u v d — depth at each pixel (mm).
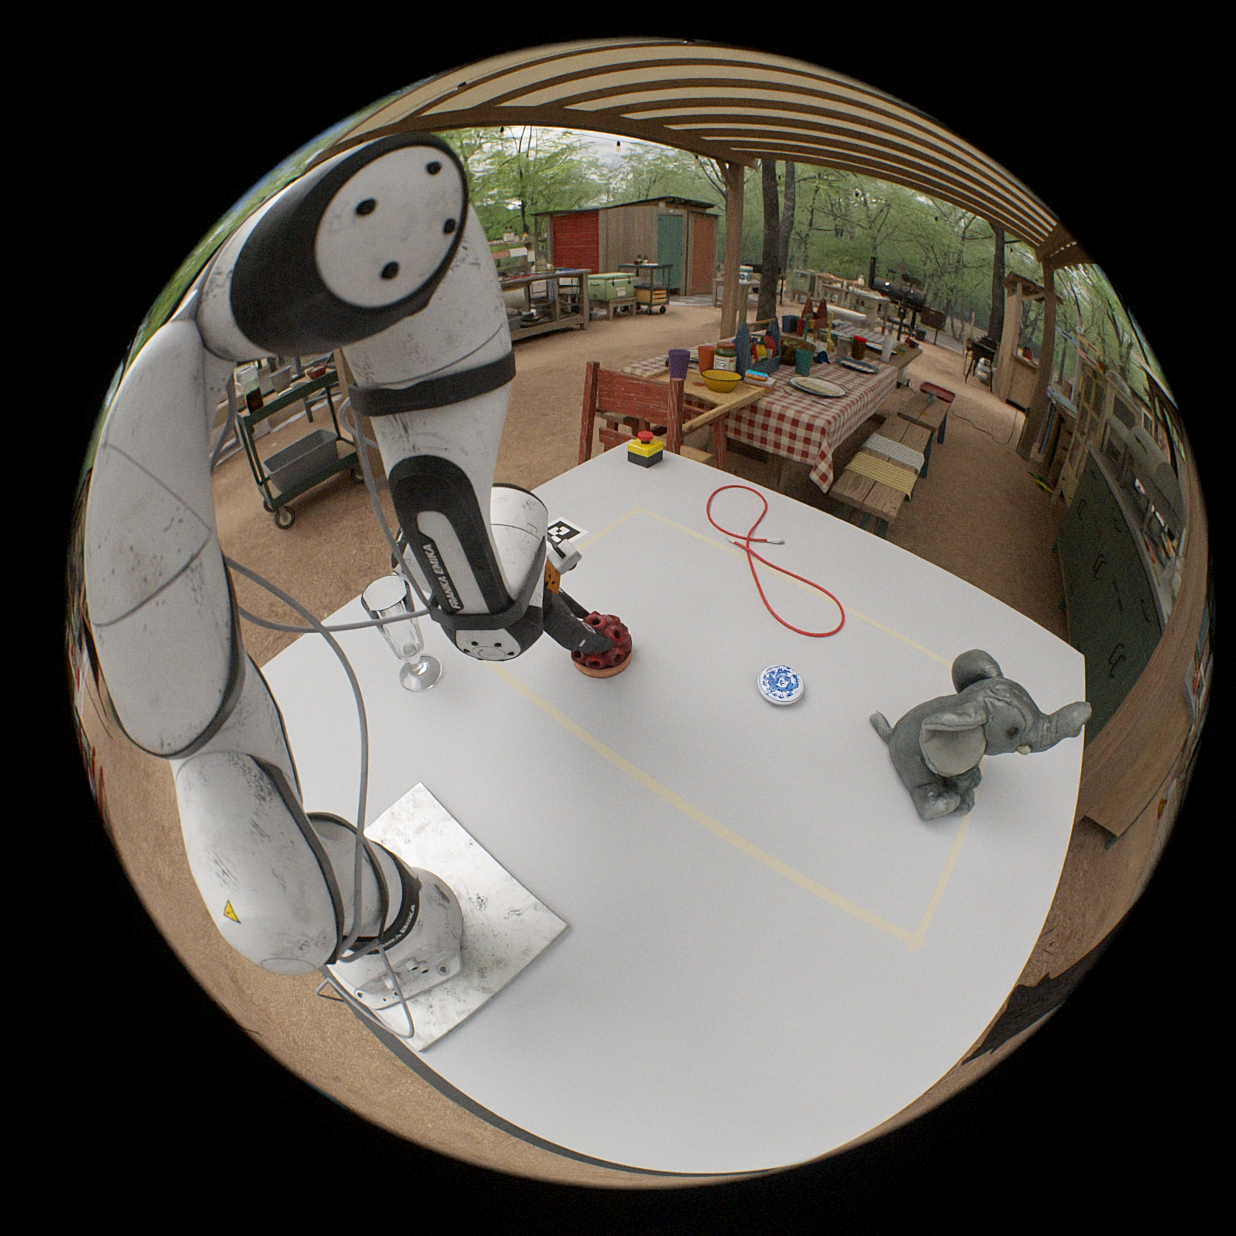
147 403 65
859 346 2404
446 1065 312
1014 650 782
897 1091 224
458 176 105
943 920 442
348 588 2043
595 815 583
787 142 2688
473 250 197
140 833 813
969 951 394
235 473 3231
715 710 703
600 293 6174
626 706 707
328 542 2322
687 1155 200
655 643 797
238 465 3369
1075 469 2403
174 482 101
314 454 2418
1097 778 746
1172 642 459
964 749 483
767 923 477
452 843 531
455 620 396
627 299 6461
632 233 7519
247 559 2241
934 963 397
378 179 73
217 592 149
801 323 2750
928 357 6783
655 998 413
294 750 613
